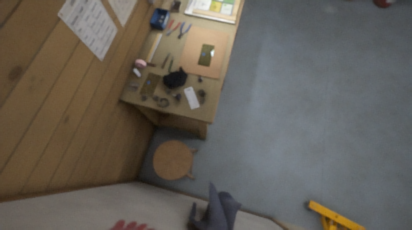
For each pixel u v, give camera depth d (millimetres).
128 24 1108
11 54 566
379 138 2039
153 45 1337
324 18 2574
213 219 702
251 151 1987
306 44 2434
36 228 509
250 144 2011
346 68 2320
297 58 2364
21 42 584
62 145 837
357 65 2334
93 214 700
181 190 1860
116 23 996
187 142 2015
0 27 530
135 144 1645
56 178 852
